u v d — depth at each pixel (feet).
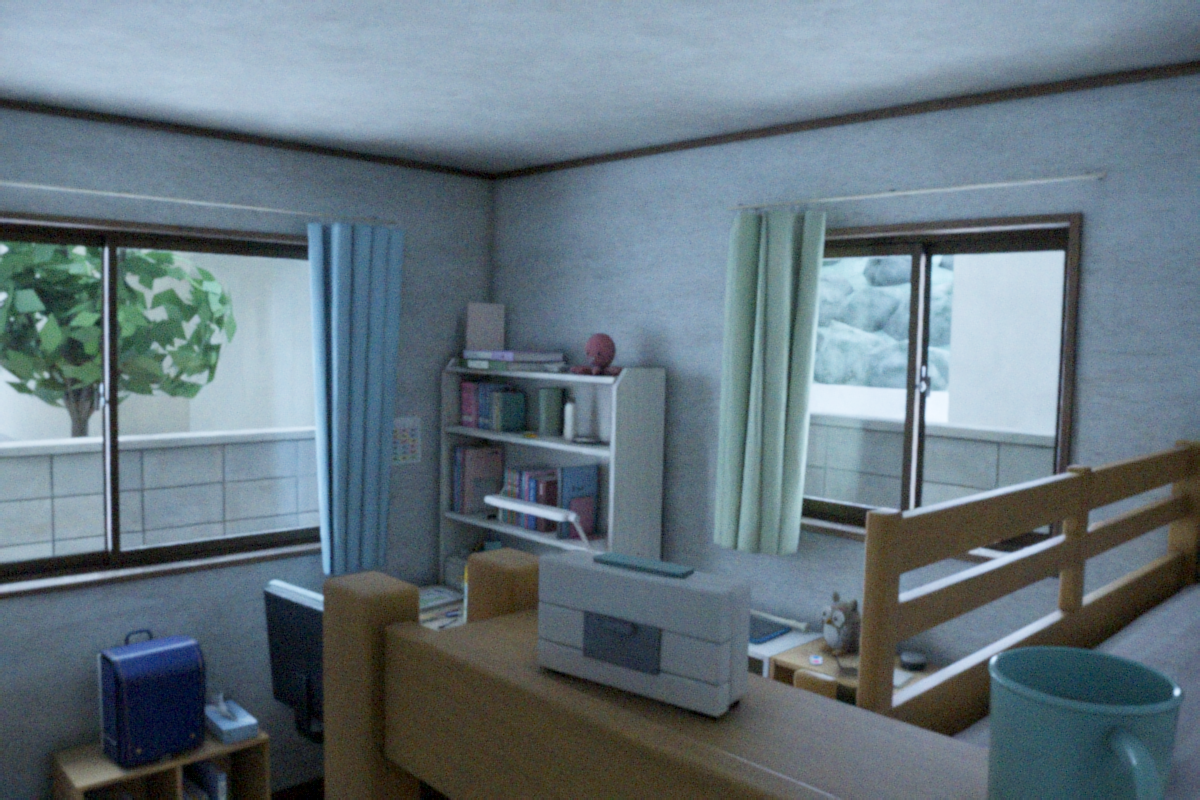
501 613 2.266
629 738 1.468
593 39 6.810
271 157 10.644
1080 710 1.092
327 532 10.944
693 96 8.380
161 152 9.802
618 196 11.128
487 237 12.814
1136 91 7.050
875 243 8.986
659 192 10.658
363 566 11.277
